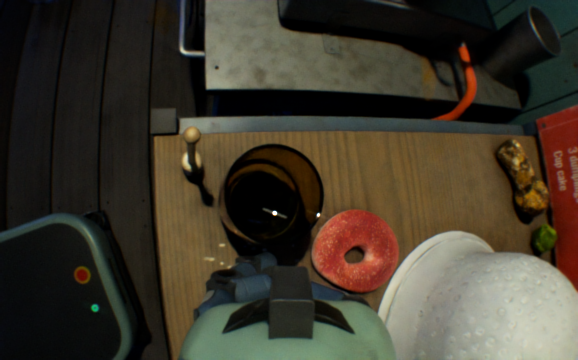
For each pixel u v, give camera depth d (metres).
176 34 1.205
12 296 0.685
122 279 0.889
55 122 1.024
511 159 0.398
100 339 0.743
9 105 0.975
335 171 0.348
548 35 0.451
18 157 0.965
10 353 0.650
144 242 1.059
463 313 0.254
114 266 0.851
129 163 1.086
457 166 0.399
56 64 1.051
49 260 0.738
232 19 0.409
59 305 0.725
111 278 0.792
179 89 1.176
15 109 0.981
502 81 0.551
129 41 1.149
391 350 0.111
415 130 0.408
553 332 0.198
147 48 1.165
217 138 0.318
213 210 0.306
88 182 1.033
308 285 0.107
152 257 1.059
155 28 1.185
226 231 0.307
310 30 0.439
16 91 0.990
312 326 0.096
